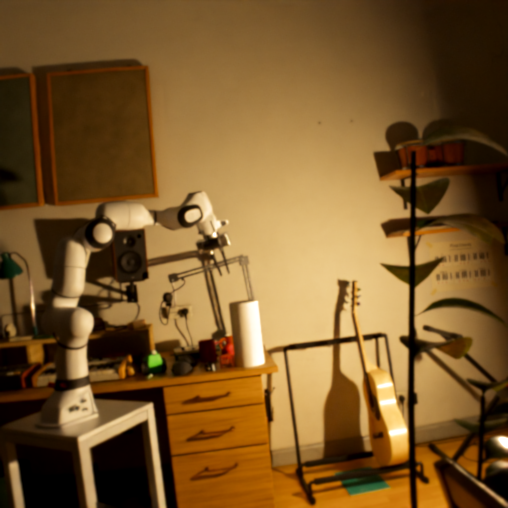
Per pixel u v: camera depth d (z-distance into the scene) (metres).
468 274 3.132
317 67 3.053
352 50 3.084
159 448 2.873
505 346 3.153
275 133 3.009
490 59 3.199
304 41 3.048
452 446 2.928
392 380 2.882
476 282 3.138
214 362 2.436
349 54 3.080
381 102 3.096
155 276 2.900
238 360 2.277
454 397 3.101
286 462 2.946
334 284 3.026
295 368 2.983
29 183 2.766
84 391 1.777
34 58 2.848
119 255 2.612
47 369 2.328
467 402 3.111
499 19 3.218
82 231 1.854
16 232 2.811
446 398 3.094
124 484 2.828
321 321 3.010
